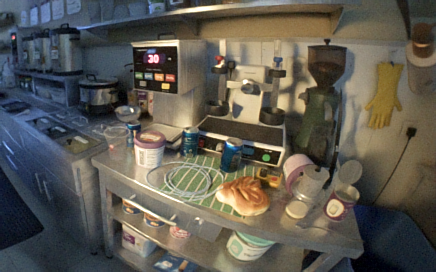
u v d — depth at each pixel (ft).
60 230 3.394
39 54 5.341
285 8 1.640
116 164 2.099
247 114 2.122
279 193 1.094
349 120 1.255
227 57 2.645
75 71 4.697
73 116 3.834
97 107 3.852
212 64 2.877
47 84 6.159
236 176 1.529
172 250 1.516
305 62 1.768
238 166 1.678
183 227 1.429
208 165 1.828
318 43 1.606
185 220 1.414
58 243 3.008
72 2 5.469
